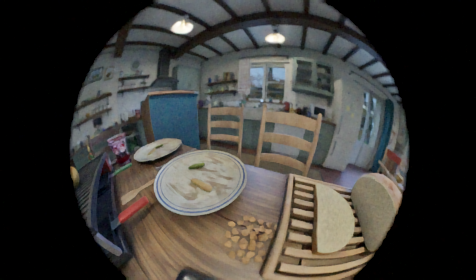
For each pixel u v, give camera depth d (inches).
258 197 7.81
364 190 3.10
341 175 49.35
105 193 2.83
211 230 4.98
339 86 35.45
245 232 4.83
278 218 5.85
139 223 3.58
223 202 6.42
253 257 3.43
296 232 4.41
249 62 71.94
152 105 19.22
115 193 4.43
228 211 6.50
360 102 27.55
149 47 29.42
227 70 86.91
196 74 84.91
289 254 2.74
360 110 29.73
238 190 7.51
